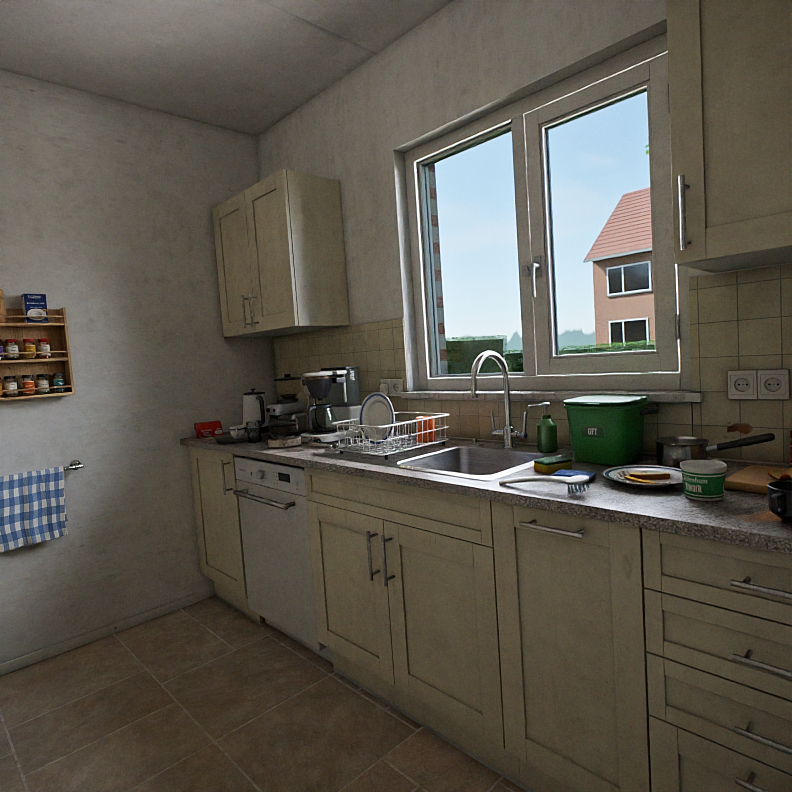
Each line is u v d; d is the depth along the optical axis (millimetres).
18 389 2301
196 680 2189
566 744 1353
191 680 2191
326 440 2352
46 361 2407
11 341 2304
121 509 2665
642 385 1762
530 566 1380
